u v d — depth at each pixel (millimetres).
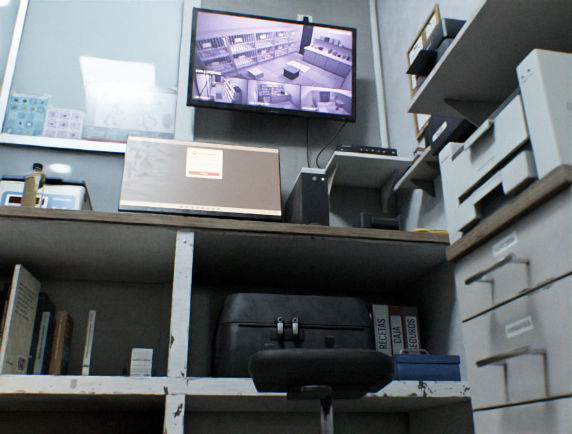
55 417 1938
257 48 2497
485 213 1061
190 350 1821
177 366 1538
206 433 2010
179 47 2651
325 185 2059
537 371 884
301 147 2553
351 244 1811
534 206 914
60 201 1863
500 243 1007
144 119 2471
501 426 968
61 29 2565
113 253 1868
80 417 1953
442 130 1881
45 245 1792
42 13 2578
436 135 1923
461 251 1117
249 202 2207
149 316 2126
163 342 2099
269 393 1556
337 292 2305
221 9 2763
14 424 1906
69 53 2526
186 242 1675
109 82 2507
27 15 2559
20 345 1564
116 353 2054
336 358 1154
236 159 2299
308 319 1674
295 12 2845
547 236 881
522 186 940
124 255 1887
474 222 1083
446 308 1925
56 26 2566
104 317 2093
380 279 2172
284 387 1299
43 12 2581
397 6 2682
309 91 2507
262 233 1735
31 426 1914
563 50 1331
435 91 1476
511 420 942
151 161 2217
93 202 2287
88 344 1714
